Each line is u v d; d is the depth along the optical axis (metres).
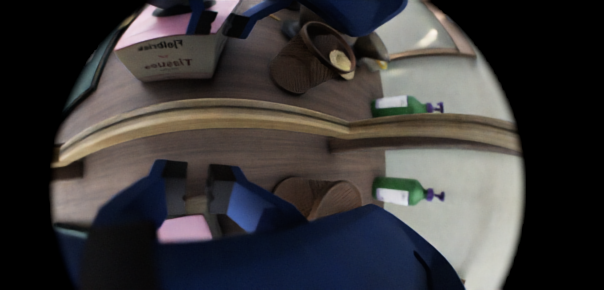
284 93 0.068
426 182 0.401
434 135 0.073
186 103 0.058
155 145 0.110
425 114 0.056
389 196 0.287
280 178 0.199
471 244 0.157
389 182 0.289
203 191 0.149
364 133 0.131
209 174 0.053
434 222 0.363
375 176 0.342
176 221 0.067
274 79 0.051
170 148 0.122
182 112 0.064
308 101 0.079
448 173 0.295
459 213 0.246
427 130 0.068
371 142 0.162
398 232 0.053
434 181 0.363
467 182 0.208
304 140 0.212
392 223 0.060
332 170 0.249
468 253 0.159
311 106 0.088
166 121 0.061
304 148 0.213
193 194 0.143
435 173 0.355
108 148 0.065
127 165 0.090
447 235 0.291
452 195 0.283
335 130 0.133
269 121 0.102
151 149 0.108
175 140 0.124
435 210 0.362
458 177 0.250
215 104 0.071
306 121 0.112
